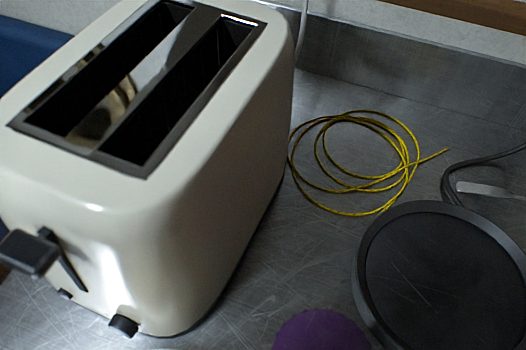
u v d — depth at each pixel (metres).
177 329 0.364
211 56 0.371
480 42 0.518
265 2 0.561
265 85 0.321
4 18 0.736
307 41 0.584
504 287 0.417
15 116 0.276
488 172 0.526
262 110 0.326
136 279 0.282
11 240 0.255
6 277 0.409
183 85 0.341
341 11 0.548
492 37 0.508
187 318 0.357
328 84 0.607
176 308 0.332
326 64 0.601
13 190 0.255
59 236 0.268
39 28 0.725
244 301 0.409
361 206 0.483
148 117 0.308
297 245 0.449
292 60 0.370
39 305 0.395
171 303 0.322
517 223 0.483
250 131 0.315
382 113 0.574
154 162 0.261
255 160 0.349
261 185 0.397
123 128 0.283
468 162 0.526
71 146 0.264
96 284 0.309
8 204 0.266
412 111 0.584
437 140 0.553
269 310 0.405
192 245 0.290
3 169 0.253
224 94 0.302
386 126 0.560
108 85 0.343
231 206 0.329
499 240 0.447
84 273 0.301
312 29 0.567
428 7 0.504
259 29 0.350
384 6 0.524
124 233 0.247
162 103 0.320
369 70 0.585
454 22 0.510
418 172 0.519
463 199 0.498
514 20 0.483
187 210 0.264
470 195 0.502
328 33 0.563
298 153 0.525
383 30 0.538
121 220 0.242
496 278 0.422
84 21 0.716
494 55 0.524
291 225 0.463
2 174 0.253
